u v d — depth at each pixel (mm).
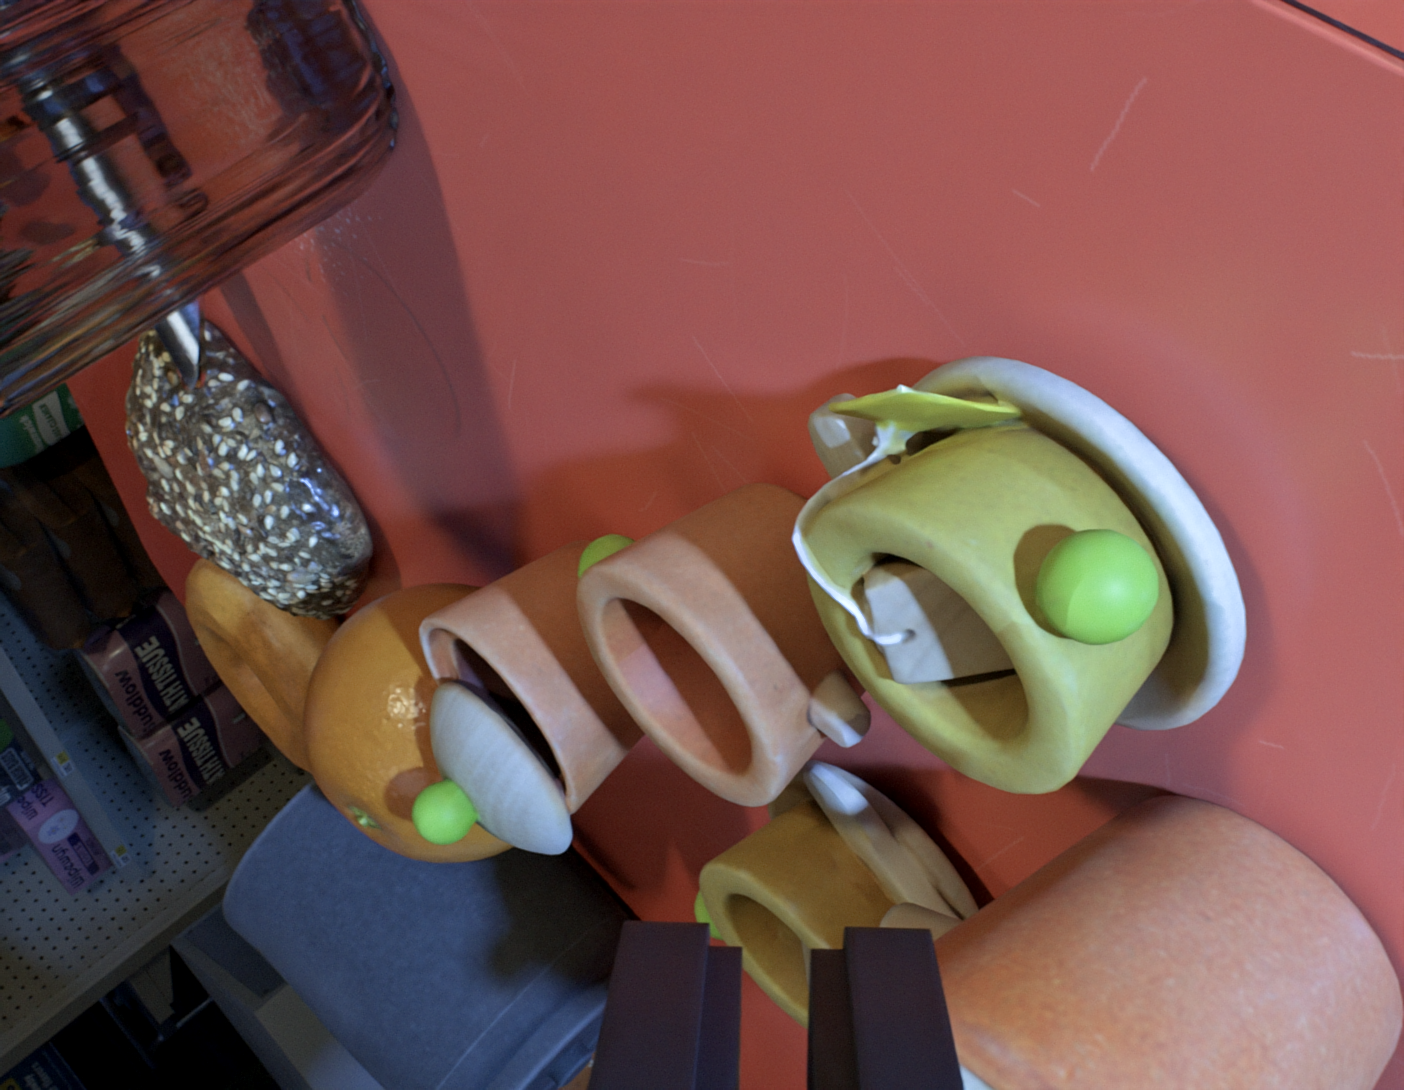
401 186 396
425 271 414
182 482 556
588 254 349
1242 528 252
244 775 3283
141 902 3108
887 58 248
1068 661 240
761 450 344
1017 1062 253
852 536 258
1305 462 234
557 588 412
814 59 261
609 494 411
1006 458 253
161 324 499
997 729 268
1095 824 333
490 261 384
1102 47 218
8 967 3046
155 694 2829
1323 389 224
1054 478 250
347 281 455
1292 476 238
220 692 2978
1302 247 213
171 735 2937
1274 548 249
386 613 469
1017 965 268
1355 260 208
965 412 257
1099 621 227
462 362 430
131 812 3219
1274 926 272
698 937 103
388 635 462
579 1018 567
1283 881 277
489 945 560
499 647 398
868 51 251
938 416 261
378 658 459
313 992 580
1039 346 261
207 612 663
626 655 354
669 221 319
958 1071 87
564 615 407
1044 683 242
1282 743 275
